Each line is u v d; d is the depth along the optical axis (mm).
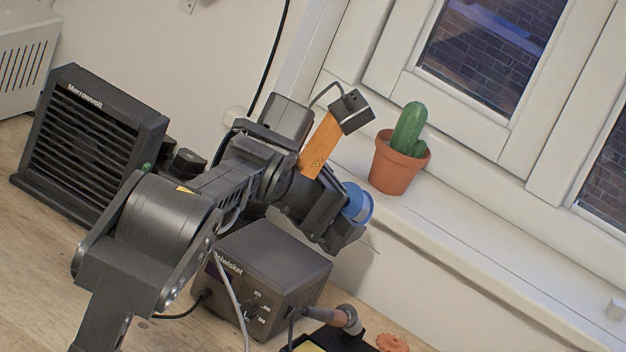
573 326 1947
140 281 1220
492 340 2050
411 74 2184
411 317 2101
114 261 1229
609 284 2090
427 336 2096
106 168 2022
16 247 1903
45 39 2136
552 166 2091
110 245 1251
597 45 2020
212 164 1679
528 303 1967
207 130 2188
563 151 2078
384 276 2106
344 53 2202
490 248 2048
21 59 2111
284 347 1897
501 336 2042
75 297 1857
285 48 2096
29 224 1961
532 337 2020
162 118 1970
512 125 2133
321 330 1988
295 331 1978
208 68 2163
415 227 2022
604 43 2015
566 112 2063
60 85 1973
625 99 2039
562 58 2064
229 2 2121
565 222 2101
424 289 2081
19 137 2148
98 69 2255
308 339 1941
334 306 2070
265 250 1952
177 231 1277
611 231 2091
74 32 2260
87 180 1995
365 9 2169
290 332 1725
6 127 2158
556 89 2079
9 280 1835
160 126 1959
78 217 1999
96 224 1250
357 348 1983
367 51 2188
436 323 2084
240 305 1910
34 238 1936
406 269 2087
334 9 2149
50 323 1791
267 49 2110
